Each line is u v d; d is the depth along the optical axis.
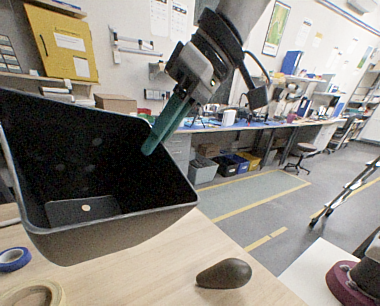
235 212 2.179
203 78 0.222
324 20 3.297
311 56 3.581
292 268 0.588
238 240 1.798
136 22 1.895
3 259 0.392
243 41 0.224
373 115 5.838
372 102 5.334
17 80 1.662
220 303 0.370
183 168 2.270
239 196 2.491
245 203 2.361
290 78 3.573
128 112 1.729
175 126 0.299
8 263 0.375
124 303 0.351
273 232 1.950
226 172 2.873
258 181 2.944
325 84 3.992
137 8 1.850
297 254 1.723
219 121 2.605
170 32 2.096
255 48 2.806
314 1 2.980
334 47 3.821
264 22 2.676
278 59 3.164
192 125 2.199
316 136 3.866
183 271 0.423
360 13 3.727
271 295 0.395
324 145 4.458
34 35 1.433
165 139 0.309
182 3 2.030
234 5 0.202
